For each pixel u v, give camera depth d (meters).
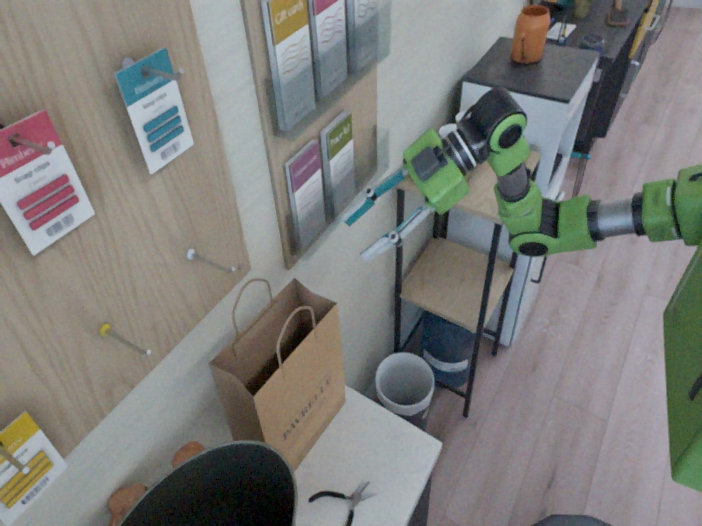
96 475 0.916
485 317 1.699
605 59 2.153
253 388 0.994
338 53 1.095
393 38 1.342
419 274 1.925
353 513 0.950
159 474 1.036
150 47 0.727
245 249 1.044
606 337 2.279
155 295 0.873
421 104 1.629
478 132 0.774
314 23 1.004
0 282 0.655
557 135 1.621
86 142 0.689
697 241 0.856
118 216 0.763
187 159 0.841
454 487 1.873
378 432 1.064
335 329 0.954
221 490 0.785
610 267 2.556
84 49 0.653
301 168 1.100
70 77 0.649
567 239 0.964
